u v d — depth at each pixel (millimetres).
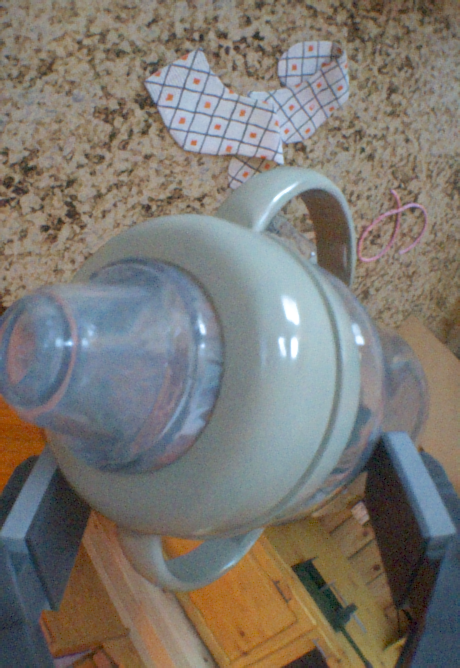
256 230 91
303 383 70
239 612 1991
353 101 497
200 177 484
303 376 70
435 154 637
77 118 377
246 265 74
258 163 502
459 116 599
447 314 1088
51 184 411
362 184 609
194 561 126
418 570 76
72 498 103
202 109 423
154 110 405
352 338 84
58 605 88
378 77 485
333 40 423
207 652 2082
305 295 76
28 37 304
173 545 2314
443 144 629
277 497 77
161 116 411
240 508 74
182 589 110
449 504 84
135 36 344
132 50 352
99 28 325
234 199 95
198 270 78
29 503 88
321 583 1922
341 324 80
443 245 840
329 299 81
